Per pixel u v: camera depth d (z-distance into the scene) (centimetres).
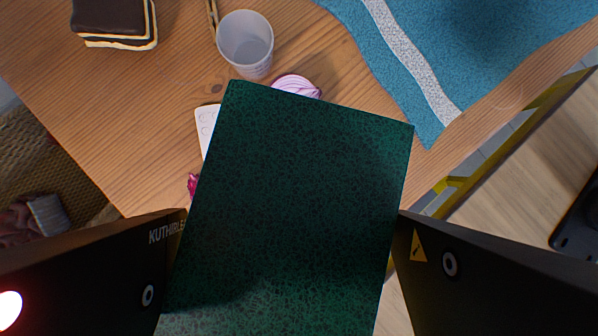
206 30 36.4
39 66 35.2
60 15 35.3
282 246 8.9
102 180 35.7
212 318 8.5
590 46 39.7
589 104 42.1
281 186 9.1
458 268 6.3
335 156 9.3
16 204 73.6
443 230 7.1
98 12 30.2
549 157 41.8
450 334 6.6
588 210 40.5
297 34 37.1
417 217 9.0
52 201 69.6
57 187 78.8
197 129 35.4
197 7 36.3
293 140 9.3
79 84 35.5
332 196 9.2
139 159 36.0
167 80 36.1
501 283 5.0
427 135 37.5
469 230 7.2
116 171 35.8
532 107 54.4
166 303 8.5
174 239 9.4
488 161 45.2
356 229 9.1
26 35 35.0
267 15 36.9
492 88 38.1
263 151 9.2
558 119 41.8
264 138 9.2
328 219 9.1
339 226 9.1
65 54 35.3
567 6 38.9
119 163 35.9
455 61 38.0
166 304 8.5
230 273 8.7
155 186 36.2
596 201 39.9
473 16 38.1
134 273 7.0
